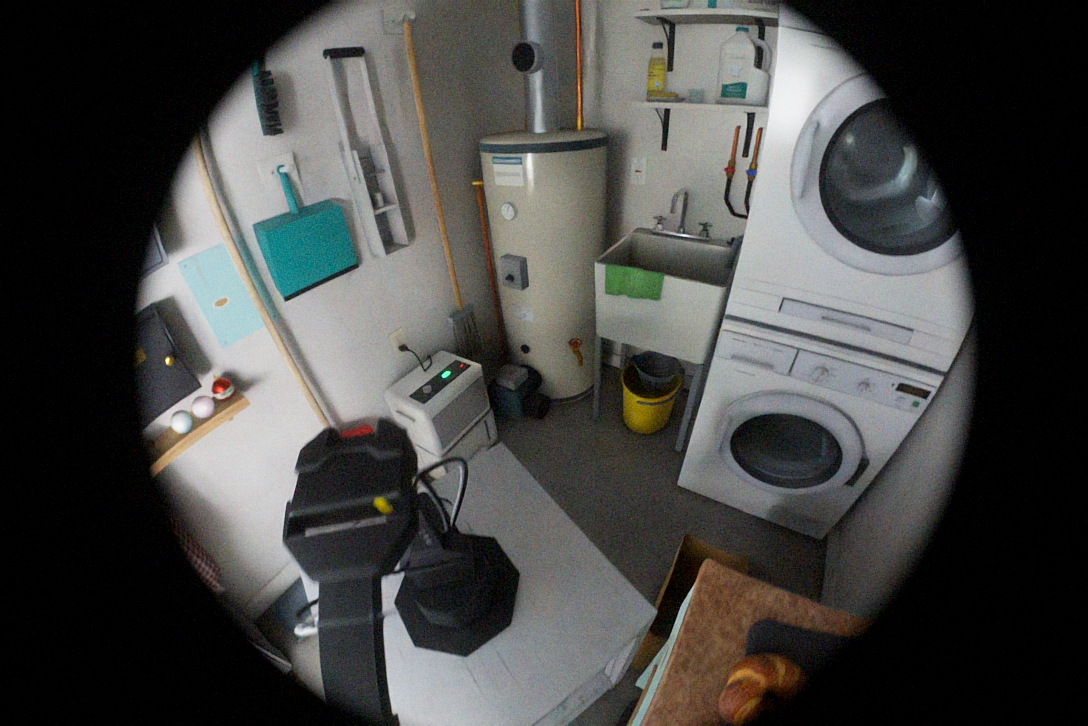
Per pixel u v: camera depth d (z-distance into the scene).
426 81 1.182
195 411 0.791
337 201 1.063
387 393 1.376
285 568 1.200
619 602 0.576
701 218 1.541
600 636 0.535
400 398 1.348
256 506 1.075
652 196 1.598
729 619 0.405
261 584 1.129
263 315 0.917
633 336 1.475
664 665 0.418
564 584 0.605
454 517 0.600
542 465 1.674
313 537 0.251
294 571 1.234
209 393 0.886
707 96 1.275
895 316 0.794
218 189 0.774
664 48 1.251
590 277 1.562
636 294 1.343
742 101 1.116
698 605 0.423
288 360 1.011
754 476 1.246
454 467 1.529
